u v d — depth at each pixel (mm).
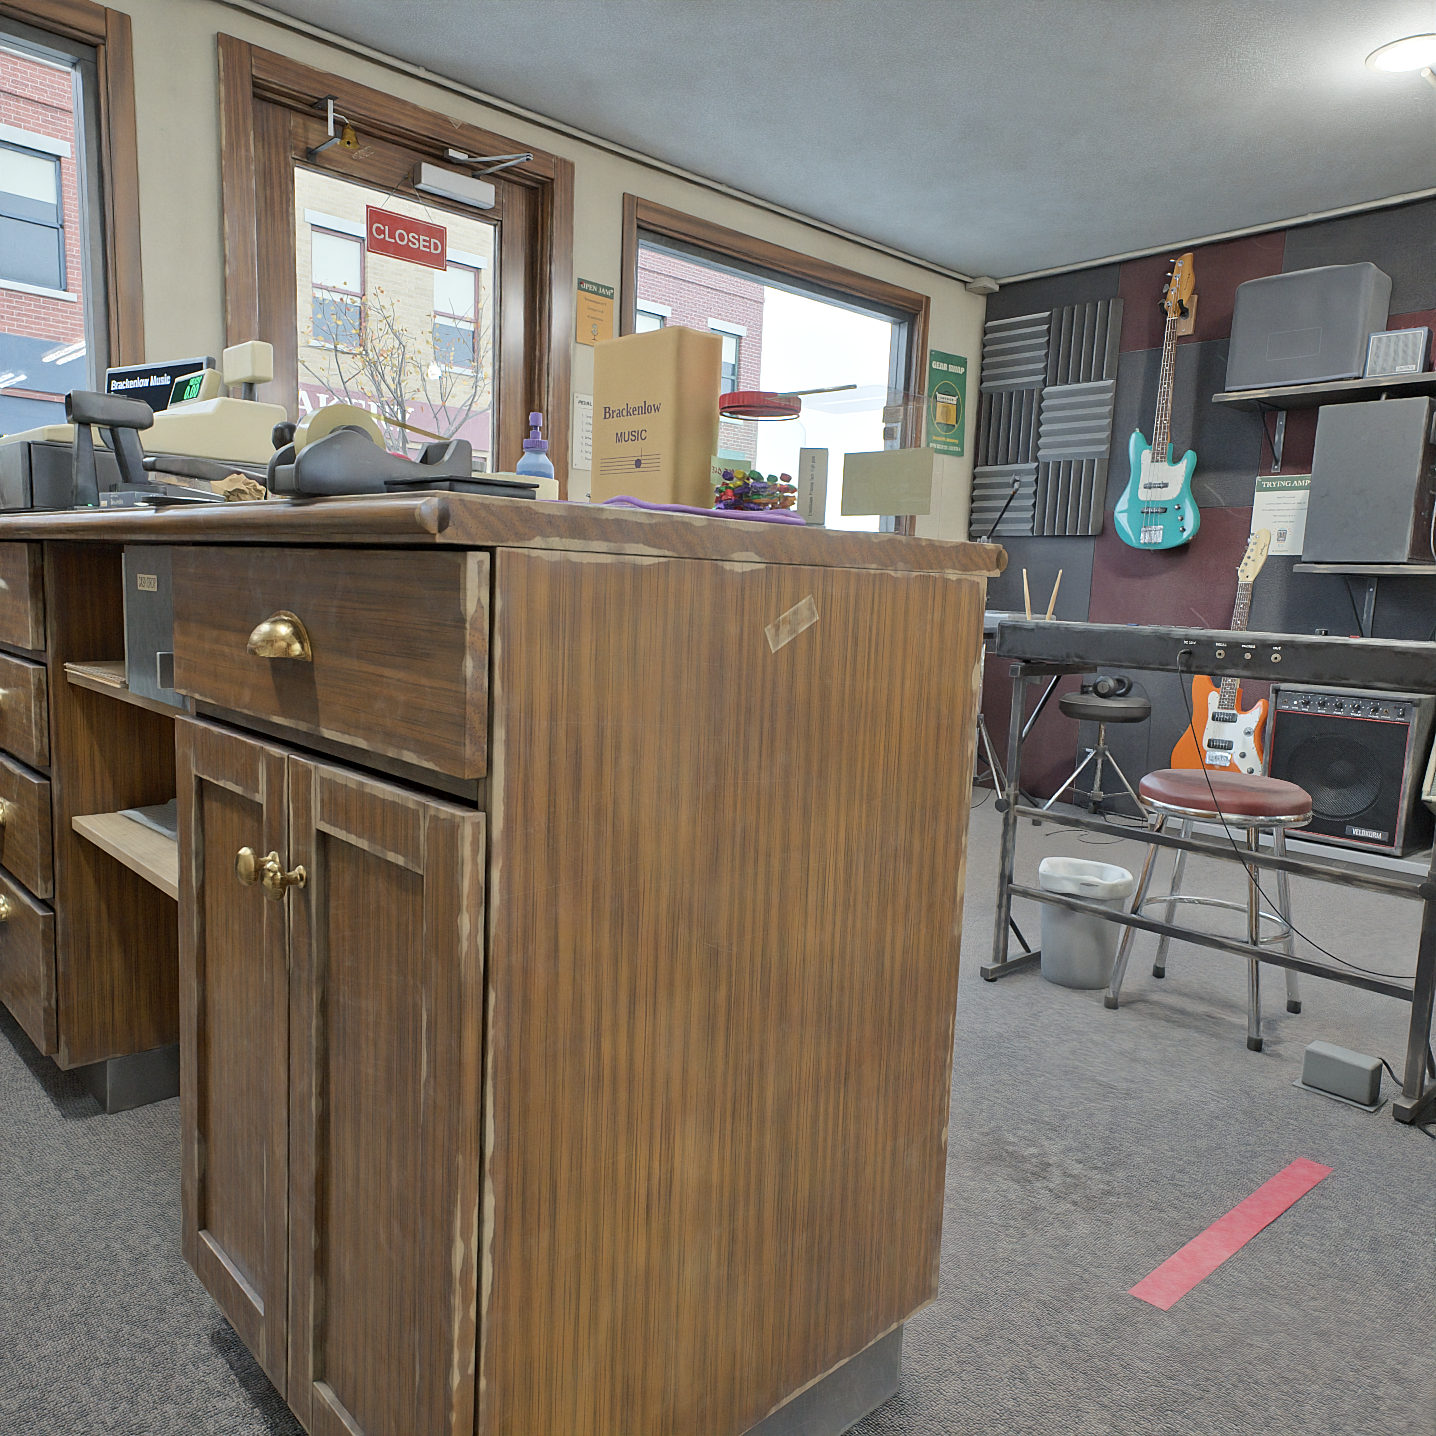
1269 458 4039
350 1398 960
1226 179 3535
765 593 922
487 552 744
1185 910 3159
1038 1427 1184
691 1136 940
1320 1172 1738
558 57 2880
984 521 4885
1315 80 2868
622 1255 902
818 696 983
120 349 2608
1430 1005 1913
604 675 818
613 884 848
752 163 3530
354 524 773
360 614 852
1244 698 4146
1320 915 3173
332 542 849
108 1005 1737
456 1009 777
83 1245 1430
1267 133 3189
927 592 1072
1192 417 4230
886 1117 1131
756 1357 1034
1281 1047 2217
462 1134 787
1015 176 3559
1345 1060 1987
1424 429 3382
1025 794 4604
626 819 849
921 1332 1321
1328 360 3649
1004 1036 2202
